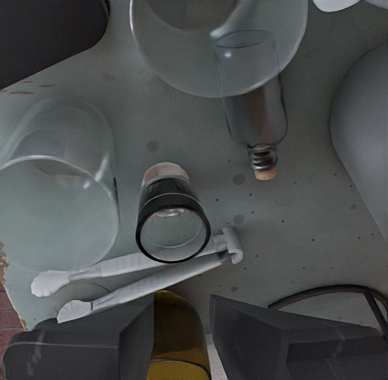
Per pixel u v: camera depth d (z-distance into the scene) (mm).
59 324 108
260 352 120
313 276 413
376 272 426
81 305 378
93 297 387
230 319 146
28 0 196
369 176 252
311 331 105
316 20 276
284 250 387
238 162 330
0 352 1714
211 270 388
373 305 412
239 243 352
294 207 362
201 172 330
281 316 125
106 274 342
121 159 314
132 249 362
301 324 112
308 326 109
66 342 96
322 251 396
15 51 210
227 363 149
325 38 284
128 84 284
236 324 140
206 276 391
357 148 269
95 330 103
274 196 352
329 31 281
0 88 222
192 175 330
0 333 1646
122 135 304
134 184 328
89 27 212
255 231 370
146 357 147
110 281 379
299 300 419
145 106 295
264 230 371
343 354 103
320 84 303
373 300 416
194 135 312
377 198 243
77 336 99
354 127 274
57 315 395
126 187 328
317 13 273
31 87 275
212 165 328
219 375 480
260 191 347
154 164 321
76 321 113
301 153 333
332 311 450
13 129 289
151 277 369
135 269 342
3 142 293
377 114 250
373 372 96
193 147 317
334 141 318
